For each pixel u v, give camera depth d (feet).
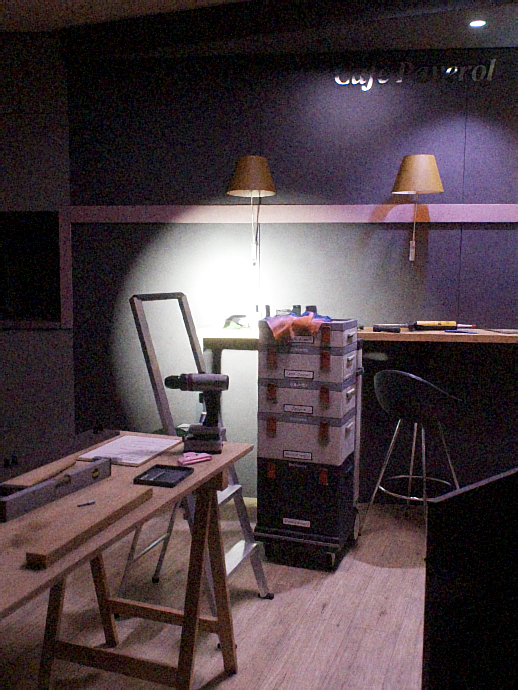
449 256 12.612
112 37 12.452
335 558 10.687
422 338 11.533
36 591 4.009
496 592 5.709
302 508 10.221
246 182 11.970
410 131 12.455
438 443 13.006
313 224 12.837
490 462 12.931
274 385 10.139
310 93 12.588
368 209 12.633
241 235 13.016
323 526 10.130
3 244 14.990
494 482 5.524
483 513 5.449
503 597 5.800
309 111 12.624
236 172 12.136
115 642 8.112
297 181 12.786
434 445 13.019
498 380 12.750
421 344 12.844
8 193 13.381
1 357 13.749
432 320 12.773
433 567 5.026
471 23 10.909
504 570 5.770
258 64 12.640
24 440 13.912
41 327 13.570
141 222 13.157
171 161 13.019
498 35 11.464
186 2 11.527
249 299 13.130
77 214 13.283
